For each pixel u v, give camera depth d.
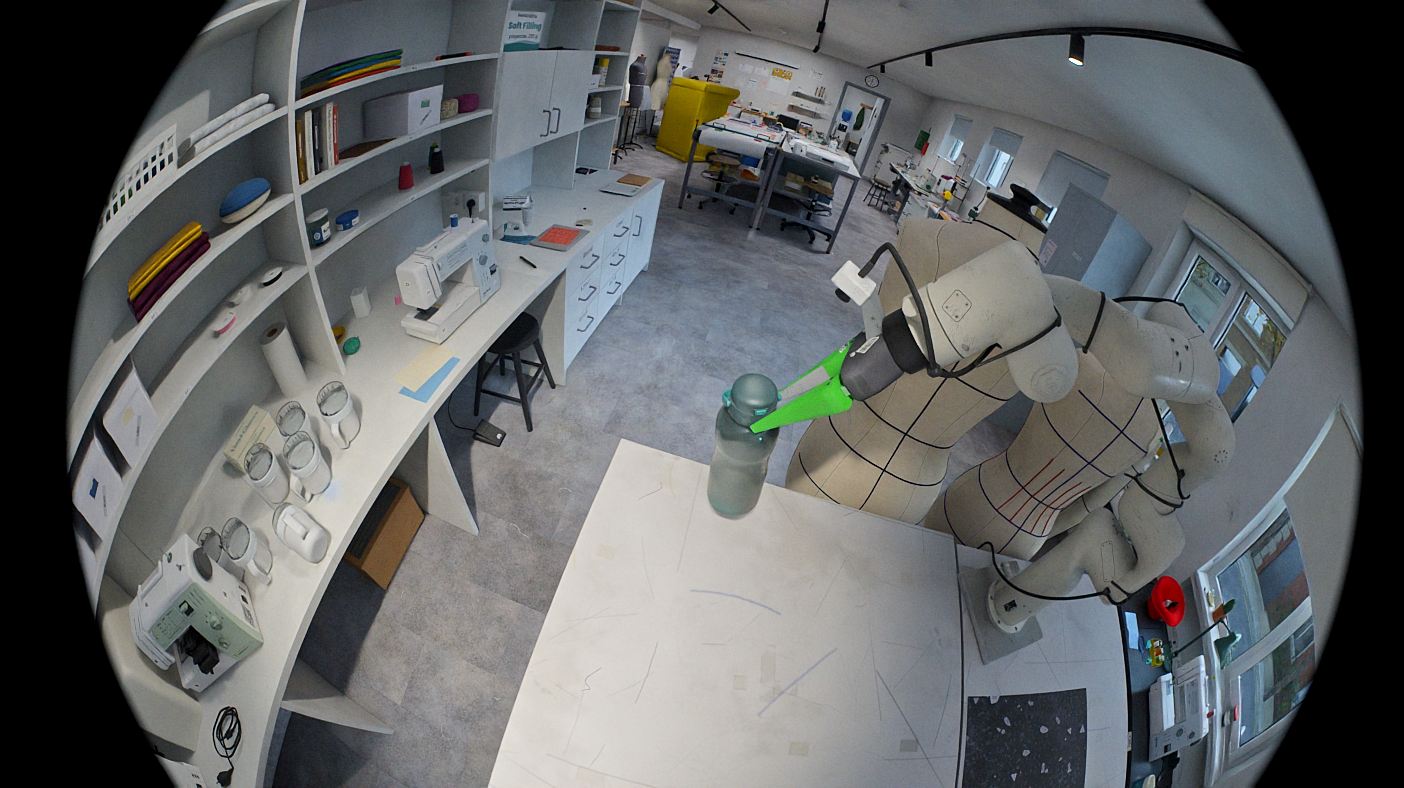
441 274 1.077
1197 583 0.926
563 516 1.722
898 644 0.630
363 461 0.861
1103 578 0.457
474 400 1.989
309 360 0.996
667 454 0.794
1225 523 0.850
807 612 0.646
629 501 0.711
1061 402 0.684
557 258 1.648
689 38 8.900
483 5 0.828
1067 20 0.622
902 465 0.820
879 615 0.663
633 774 0.427
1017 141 3.414
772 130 4.390
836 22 2.973
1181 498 0.329
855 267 0.383
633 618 0.582
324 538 0.661
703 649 0.574
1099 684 0.589
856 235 4.947
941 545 0.790
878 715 0.539
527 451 1.882
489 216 1.544
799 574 0.690
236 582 0.459
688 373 2.468
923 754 0.494
